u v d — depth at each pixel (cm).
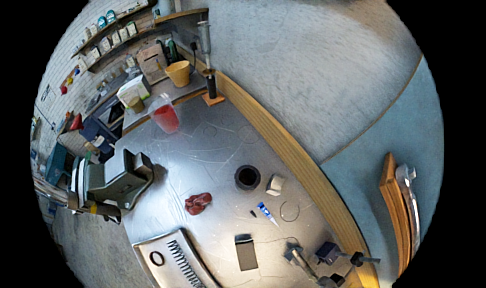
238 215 30.3
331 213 25.2
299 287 17.1
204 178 35.4
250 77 36.1
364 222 14.1
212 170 36.7
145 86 54.3
